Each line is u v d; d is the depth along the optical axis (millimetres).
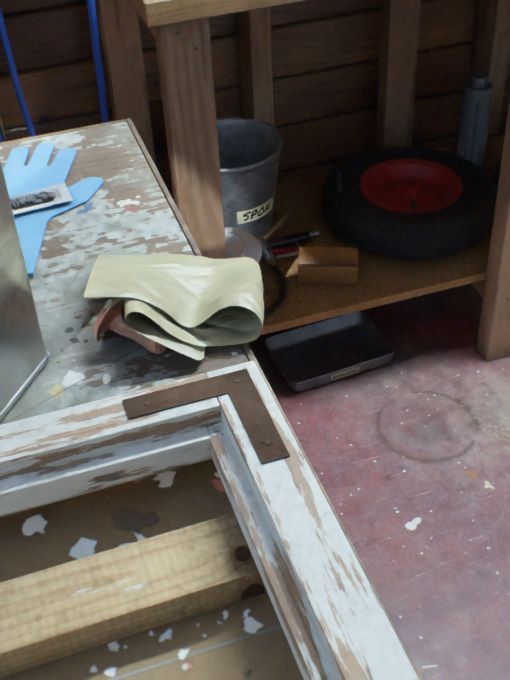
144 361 759
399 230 1961
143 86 2026
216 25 2168
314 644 501
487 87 2144
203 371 747
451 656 1531
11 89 2106
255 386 632
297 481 568
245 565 573
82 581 569
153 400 625
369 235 1979
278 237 2059
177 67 1437
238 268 834
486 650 1536
